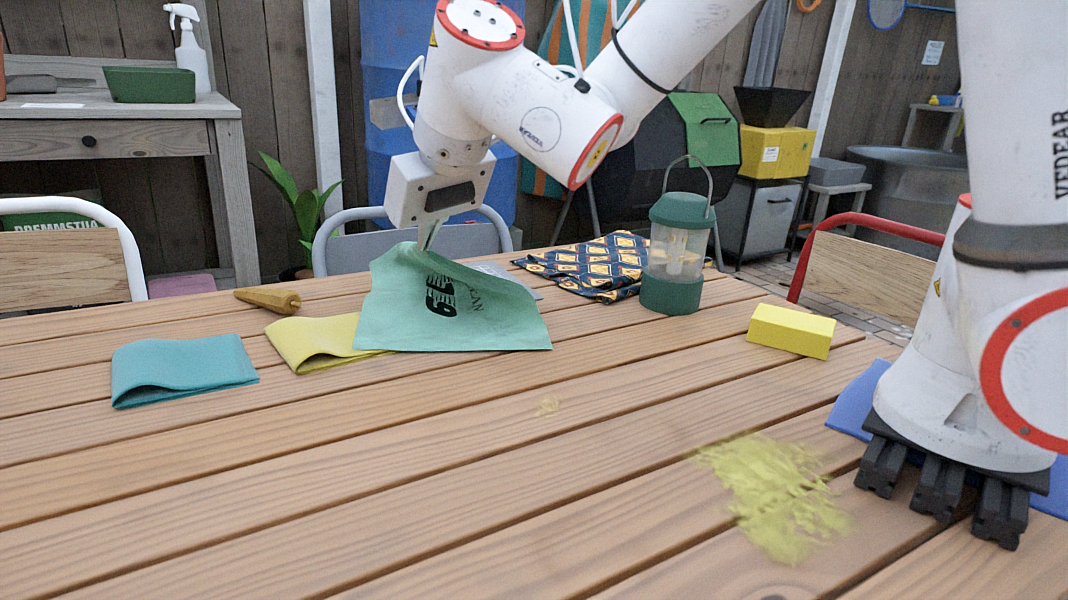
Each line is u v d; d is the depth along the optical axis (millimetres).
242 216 1889
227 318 807
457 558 461
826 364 790
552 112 527
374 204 2289
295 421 608
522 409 651
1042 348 387
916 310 1087
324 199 2327
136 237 2257
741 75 3521
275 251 2527
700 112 2560
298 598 423
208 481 522
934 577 474
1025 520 493
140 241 2268
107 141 1652
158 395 627
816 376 759
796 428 650
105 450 552
